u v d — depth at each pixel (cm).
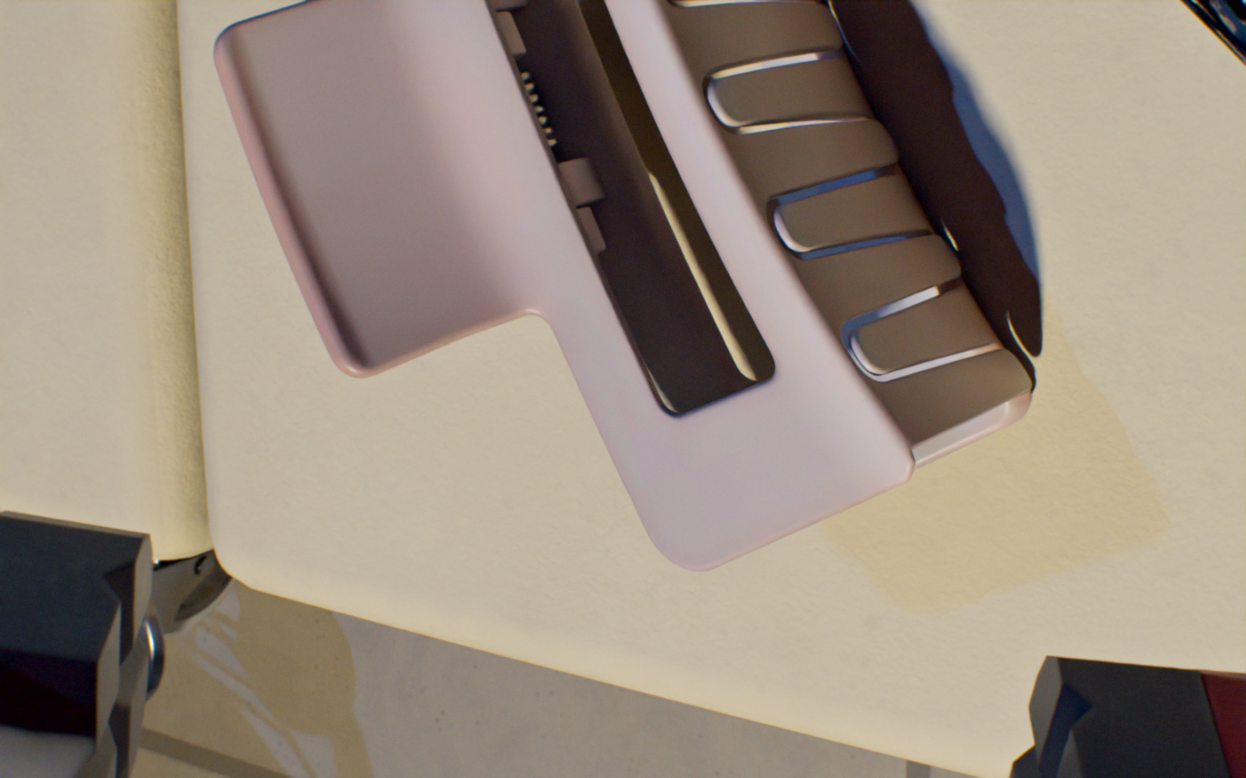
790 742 95.9
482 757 105.9
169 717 117.8
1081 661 15.3
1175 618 25.7
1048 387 26.0
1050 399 26.0
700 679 29.8
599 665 30.7
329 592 33.2
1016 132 25.5
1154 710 14.9
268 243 32.2
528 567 30.9
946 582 27.3
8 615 14.1
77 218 34.4
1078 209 25.3
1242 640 25.3
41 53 34.1
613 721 101.0
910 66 26.1
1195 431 25.1
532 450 30.4
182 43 32.5
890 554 27.6
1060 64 25.0
